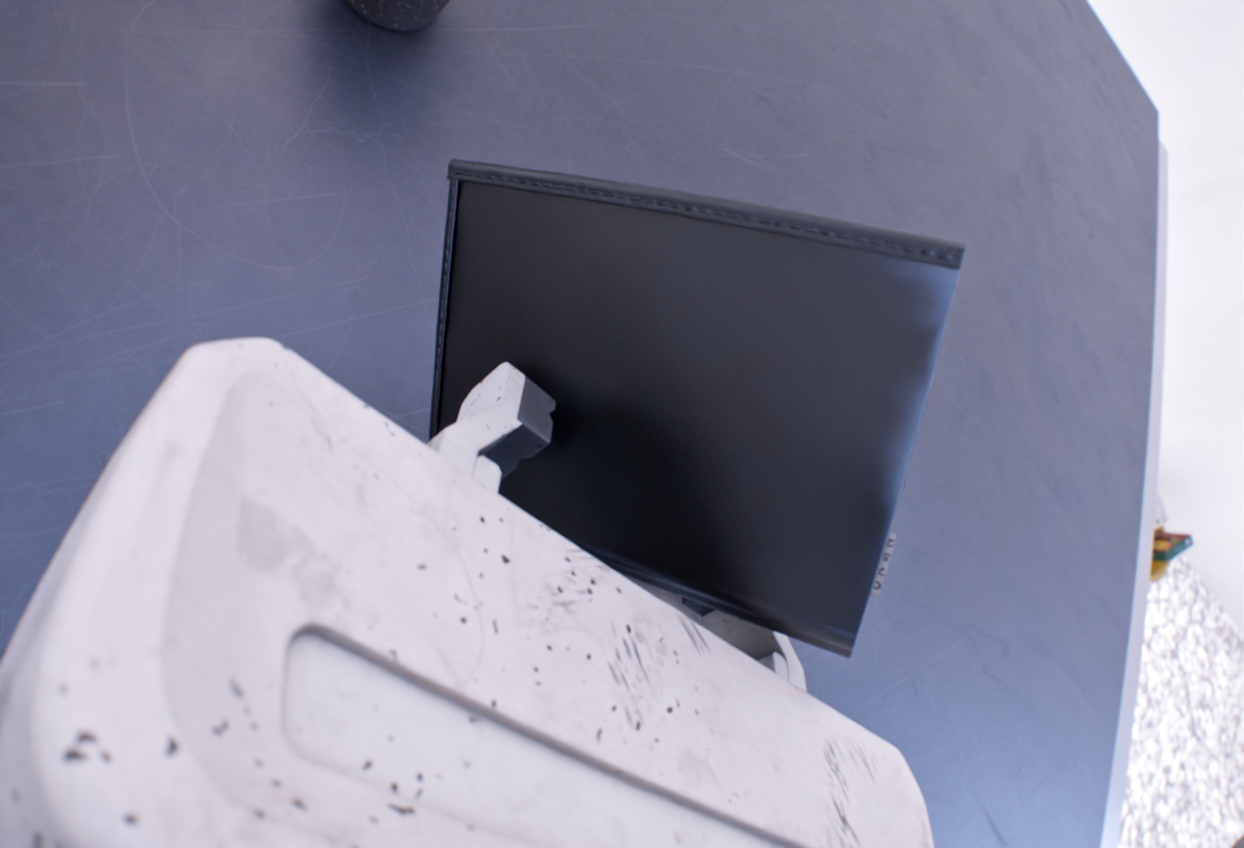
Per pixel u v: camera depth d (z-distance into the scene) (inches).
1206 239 60.52
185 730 2.40
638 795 4.35
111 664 2.36
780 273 5.52
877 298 5.22
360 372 9.94
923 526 15.70
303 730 3.08
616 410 6.38
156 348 8.59
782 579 6.01
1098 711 18.33
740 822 4.80
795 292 5.49
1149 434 24.16
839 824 5.60
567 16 13.43
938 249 4.93
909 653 14.61
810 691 12.96
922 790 14.01
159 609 2.60
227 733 2.62
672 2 15.14
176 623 2.63
